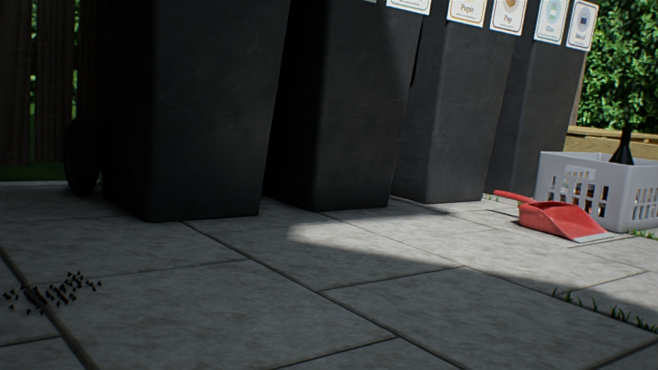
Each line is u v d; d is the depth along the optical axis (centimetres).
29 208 138.8
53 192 158.5
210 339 78.2
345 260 120.8
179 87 132.3
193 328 81.1
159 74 128.8
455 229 160.6
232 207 147.9
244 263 112.4
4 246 108.6
